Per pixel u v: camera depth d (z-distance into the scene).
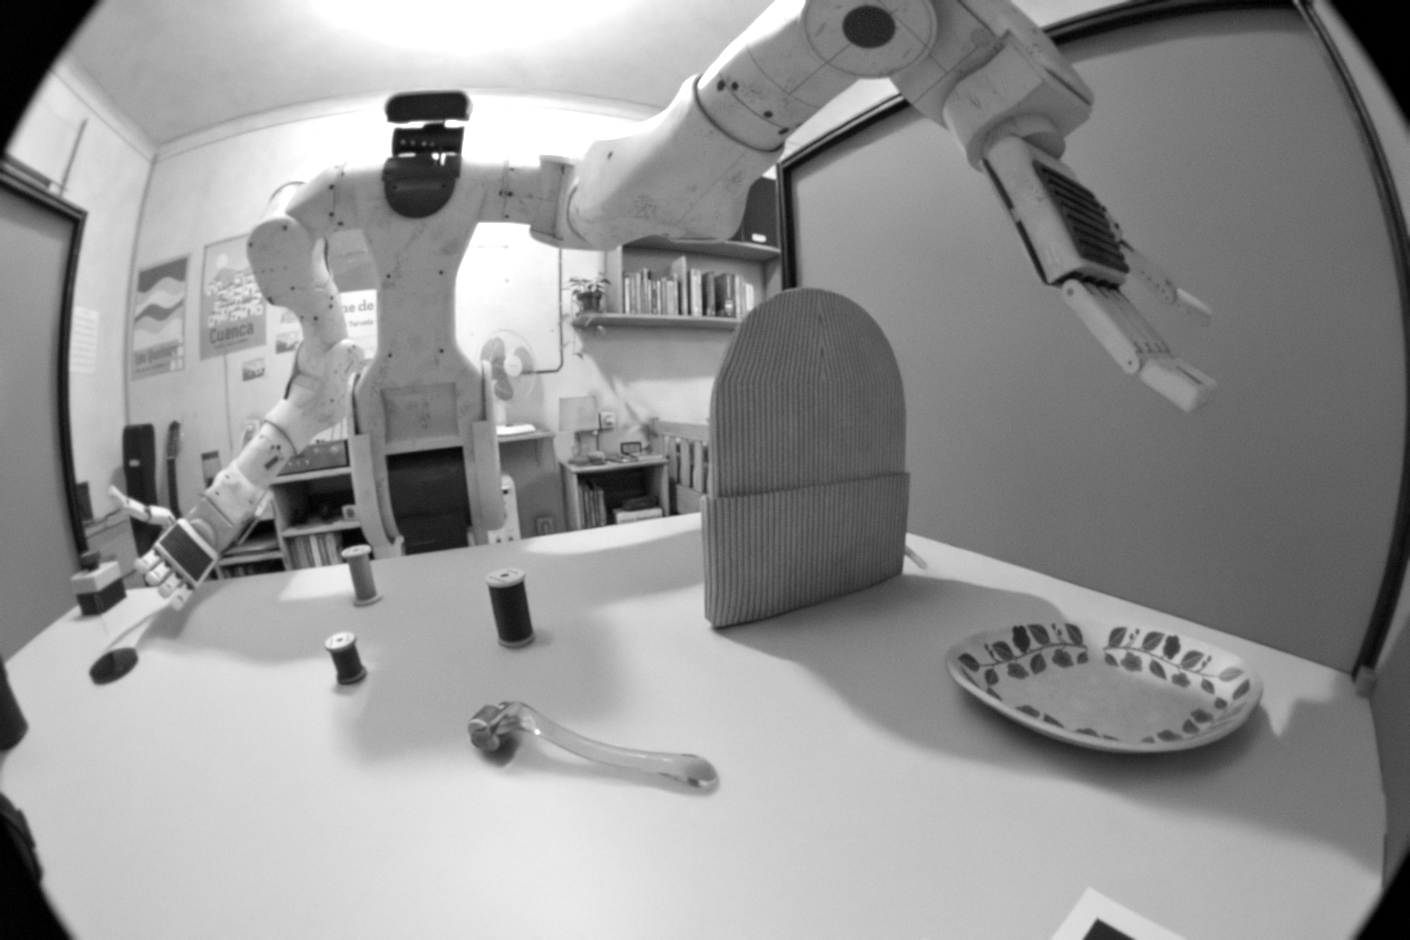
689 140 0.261
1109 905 0.087
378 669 0.279
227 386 1.339
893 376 0.401
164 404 1.140
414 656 0.304
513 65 1.461
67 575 0.189
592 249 0.571
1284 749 0.097
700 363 2.509
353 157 1.417
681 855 0.158
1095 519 0.359
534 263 1.990
